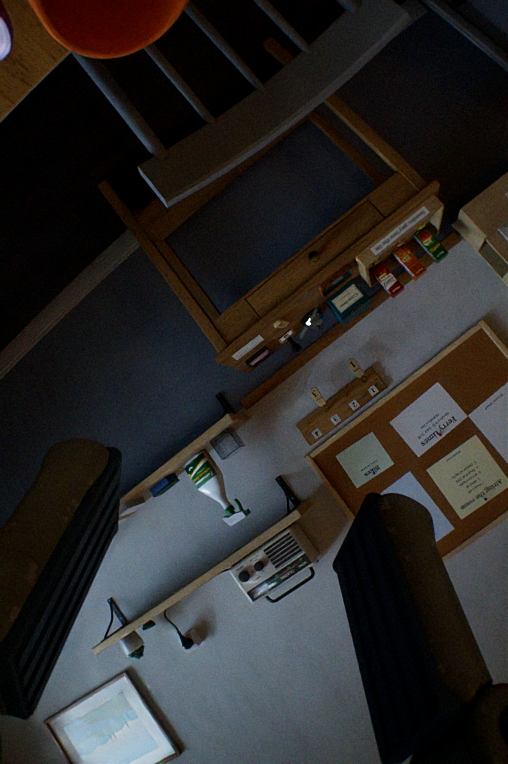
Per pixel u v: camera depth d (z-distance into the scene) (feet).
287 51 4.900
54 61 1.517
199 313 4.943
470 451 5.148
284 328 5.189
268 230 5.970
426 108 5.542
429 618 0.235
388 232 4.539
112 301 6.486
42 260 5.903
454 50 5.488
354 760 5.248
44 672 0.229
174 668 5.914
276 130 2.035
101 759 6.073
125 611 6.143
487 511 5.057
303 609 5.546
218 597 5.825
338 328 5.631
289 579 5.228
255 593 5.295
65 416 6.565
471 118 5.391
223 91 5.334
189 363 6.124
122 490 6.258
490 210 4.763
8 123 4.039
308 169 5.887
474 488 5.109
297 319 5.204
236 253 6.060
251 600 5.309
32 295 6.340
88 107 4.437
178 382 6.147
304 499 5.635
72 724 6.224
